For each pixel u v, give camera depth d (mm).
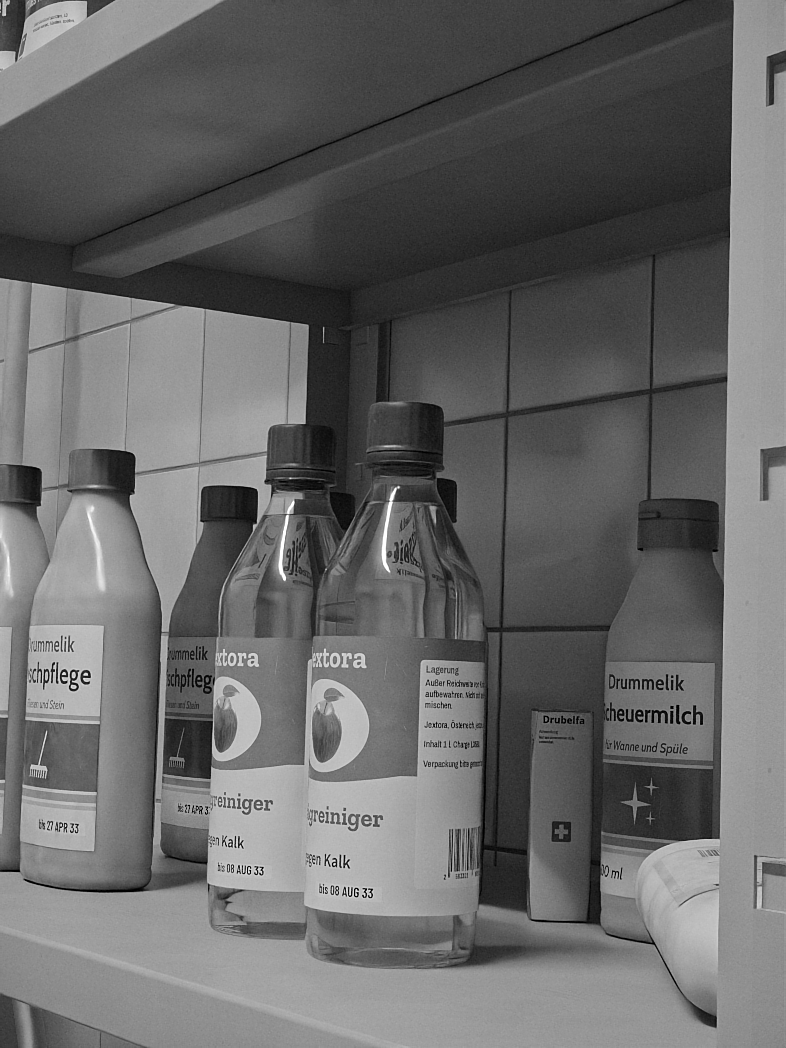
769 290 524
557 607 1325
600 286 1312
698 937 703
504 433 1390
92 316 1981
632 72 918
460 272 1418
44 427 2061
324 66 983
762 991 508
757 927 511
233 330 1732
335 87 1017
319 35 937
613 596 1278
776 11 530
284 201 1183
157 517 1829
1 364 2171
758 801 514
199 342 1784
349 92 1025
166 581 1805
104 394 1944
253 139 1119
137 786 1100
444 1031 679
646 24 892
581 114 987
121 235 1339
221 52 966
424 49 952
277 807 910
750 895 514
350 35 935
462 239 1350
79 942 880
